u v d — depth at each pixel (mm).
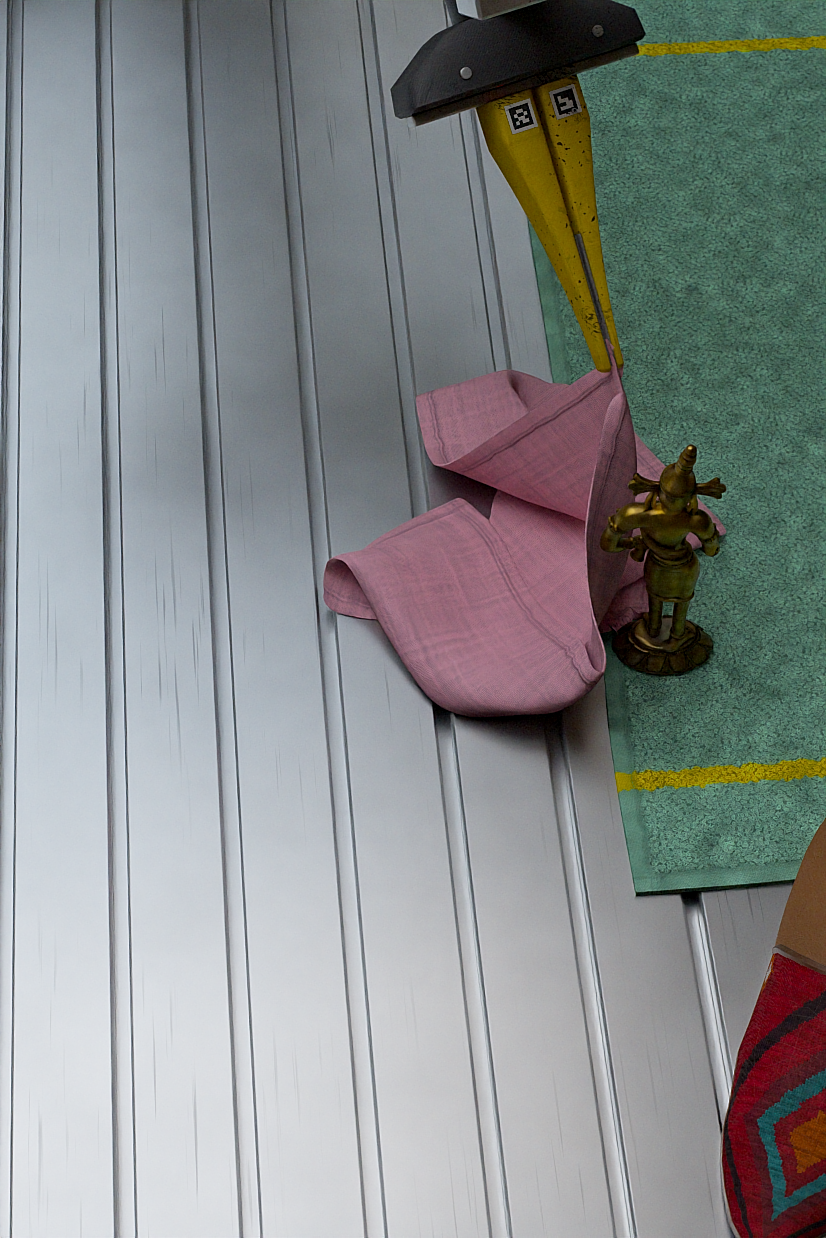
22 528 1261
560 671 1163
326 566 1229
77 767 1178
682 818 1164
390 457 1294
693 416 1309
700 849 1155
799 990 1066
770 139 1434
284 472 1286
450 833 1175
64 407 1309
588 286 1118
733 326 1348
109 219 1407
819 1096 1045
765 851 1155
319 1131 1072
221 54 1472
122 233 1384
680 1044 1100
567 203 1114
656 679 1210
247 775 1178
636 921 1136
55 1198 1052
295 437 1300
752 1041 1074
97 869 1146
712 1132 1076
